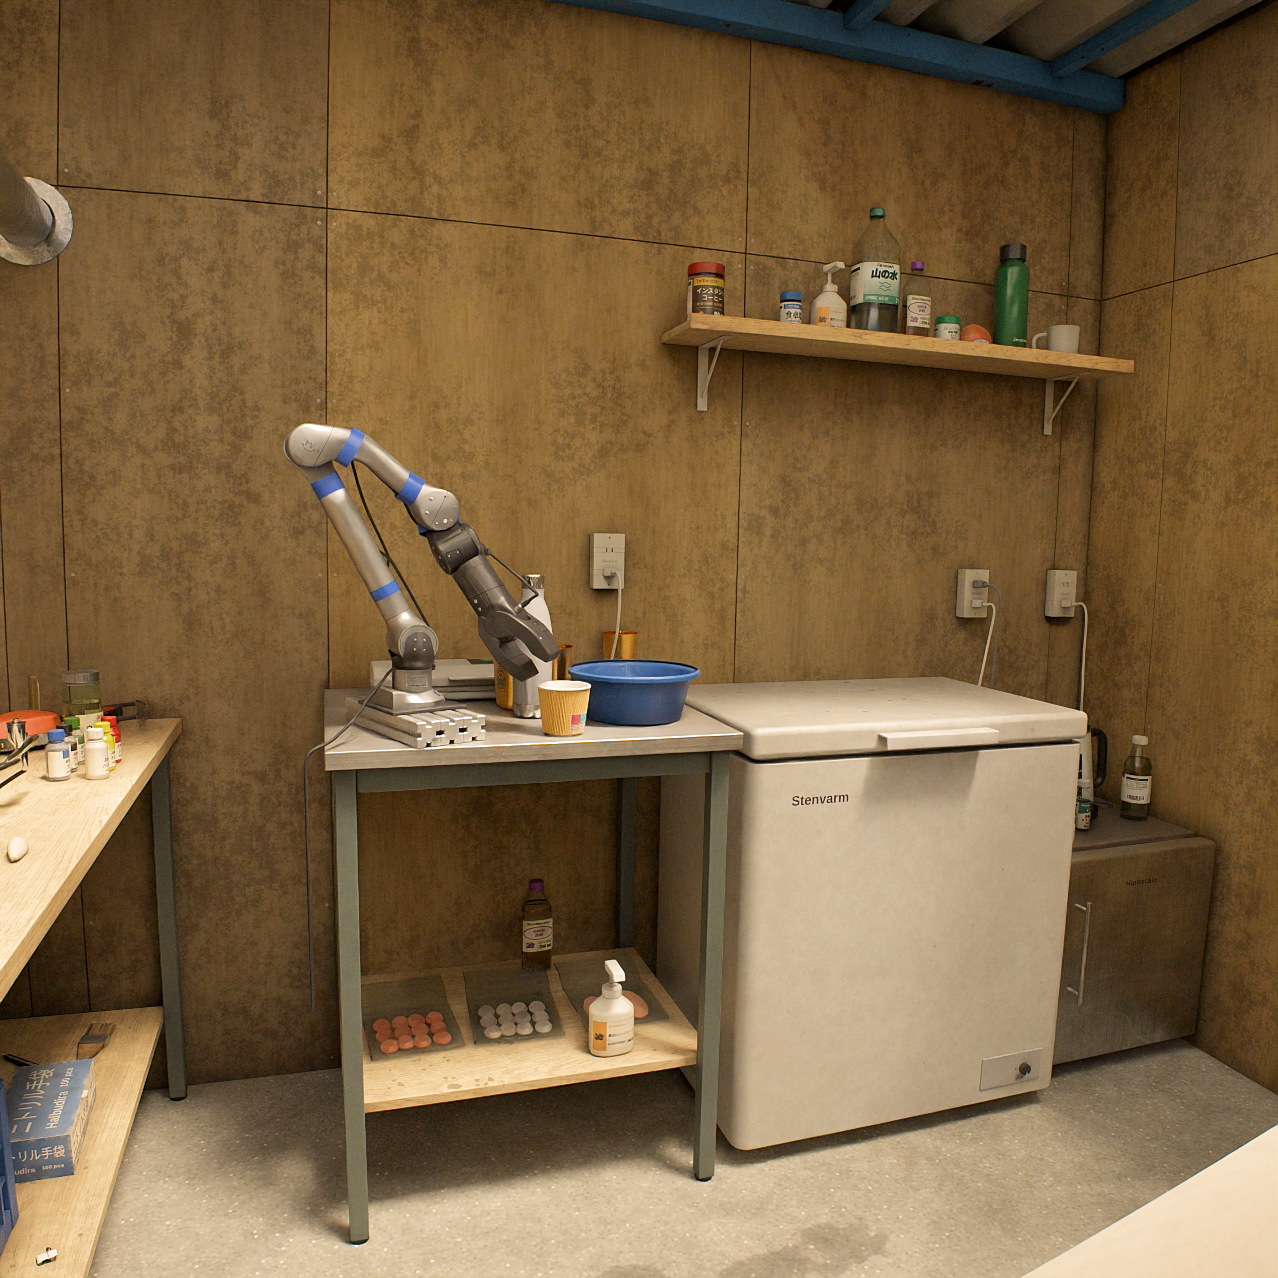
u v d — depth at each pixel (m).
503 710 1.829
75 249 1.792
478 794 2.152
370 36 1.908
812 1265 1.561
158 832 1.903
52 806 1.308
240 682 1.973
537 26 2.006
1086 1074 2.144
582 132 2.060
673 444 2.201
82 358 1.817
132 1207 1.640
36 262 1.772
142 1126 1.875
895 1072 1.888
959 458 2.435
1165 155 2.295
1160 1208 0.861
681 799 2.051
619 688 1.688
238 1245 1.565
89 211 1.791
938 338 2.168
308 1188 1.719
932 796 1.840
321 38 1.881
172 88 1.810
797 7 2.112
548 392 2.101
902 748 1.762
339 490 1.530
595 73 2.054
